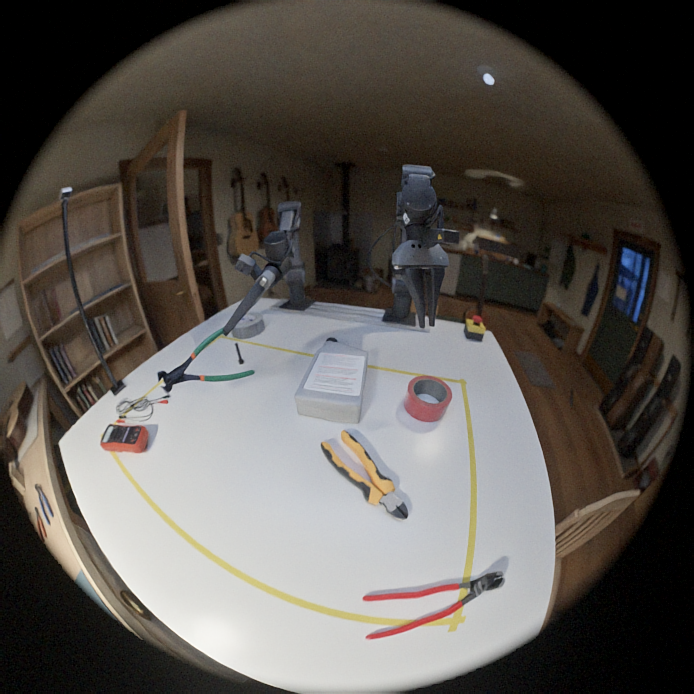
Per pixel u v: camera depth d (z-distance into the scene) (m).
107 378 0.900
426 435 0.394
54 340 0.512
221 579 0.147
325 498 0.293
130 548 0.121
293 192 2.878
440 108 0.966
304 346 0.690
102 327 0.818
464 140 1.477
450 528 0.224
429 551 0.198
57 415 0.454
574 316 2.051
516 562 0.126
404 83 0.719
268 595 0.141
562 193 1.570
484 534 0.197
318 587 0.162
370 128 1.659
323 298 3.642
